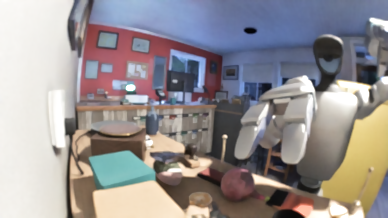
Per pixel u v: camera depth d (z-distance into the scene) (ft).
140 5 7.509
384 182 3.237
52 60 0.689
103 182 0.589
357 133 2.586
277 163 6.488
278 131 1.043
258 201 0.918
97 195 0.486
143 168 0.801
